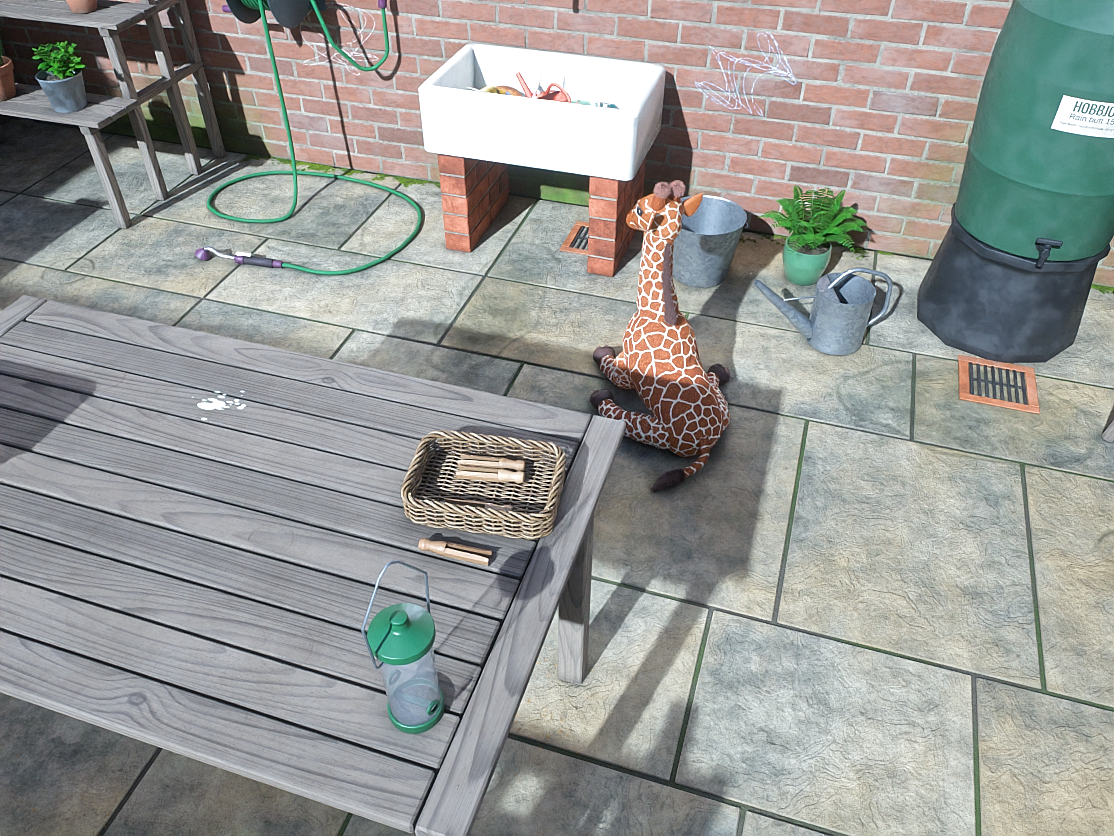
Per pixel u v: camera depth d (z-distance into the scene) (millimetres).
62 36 3878
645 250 2383
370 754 1092
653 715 1927
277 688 1160
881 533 2310
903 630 2087
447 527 1361
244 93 3774
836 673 2002
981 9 2733
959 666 2015
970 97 2906
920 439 2576
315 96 3676
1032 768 1835
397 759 1089
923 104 2963
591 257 3188
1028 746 1871
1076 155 2372
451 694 1153
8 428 1537
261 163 3903
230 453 1489
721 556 2255
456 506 1331
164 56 3483
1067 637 2071
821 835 1734
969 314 2817
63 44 3178
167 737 1109
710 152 3306
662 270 2402
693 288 3163
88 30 3813
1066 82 2283
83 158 3947
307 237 3430
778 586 2191
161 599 1266
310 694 1153
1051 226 2532
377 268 3265
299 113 3757
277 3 3164
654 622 2107
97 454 1488
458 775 1072
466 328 2985
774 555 2256
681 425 2430
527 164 3006
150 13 3365
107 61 3889
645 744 1877
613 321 3014
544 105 2853
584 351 2890
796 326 2873
